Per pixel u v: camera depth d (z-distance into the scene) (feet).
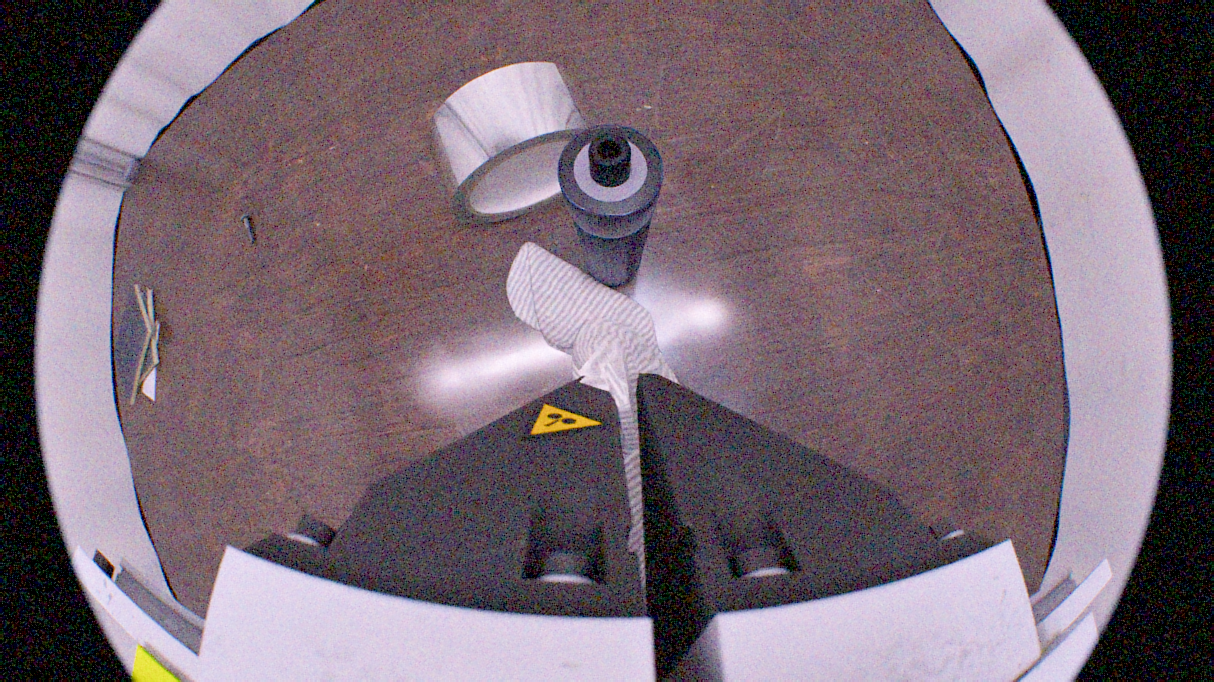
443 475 0.179
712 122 1.041
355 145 1.068
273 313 1.082
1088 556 0.731
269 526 1.095
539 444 0.212
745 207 1.043
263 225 1.080
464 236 1.062
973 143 1.011
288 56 1.073
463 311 1.065
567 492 0.181
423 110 1.061
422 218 1.065
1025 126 0.873
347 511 1.083
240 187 1.083
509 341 1.063
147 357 1.061
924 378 1.034
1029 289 1.013
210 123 1.088
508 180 1.004
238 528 1.101
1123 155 0.385
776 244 1.042
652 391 0.285
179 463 1.109
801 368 1.045
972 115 1.008
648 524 0.249
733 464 0.202
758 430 0.237
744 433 0.233
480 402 1.067
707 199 1.045
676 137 1.044
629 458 0.346
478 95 0.709
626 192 0.486
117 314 1.121
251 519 1.097
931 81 1.012
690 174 1.045
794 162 1.037
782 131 1.036
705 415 0.253
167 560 1.129
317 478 1.084
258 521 1.096
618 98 1.047
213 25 0.775
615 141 0.435
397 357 1.071
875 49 1.018
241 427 1.092
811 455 0.210
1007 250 1.015
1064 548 0.935
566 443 0.215
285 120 1.075
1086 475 0.848
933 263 1.028
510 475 0.184
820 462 0.203
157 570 1.098
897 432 1.039
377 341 1.072
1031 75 0.668
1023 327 1.017
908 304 1.033
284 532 1.093
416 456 1.074
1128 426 0.594
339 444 1.080
